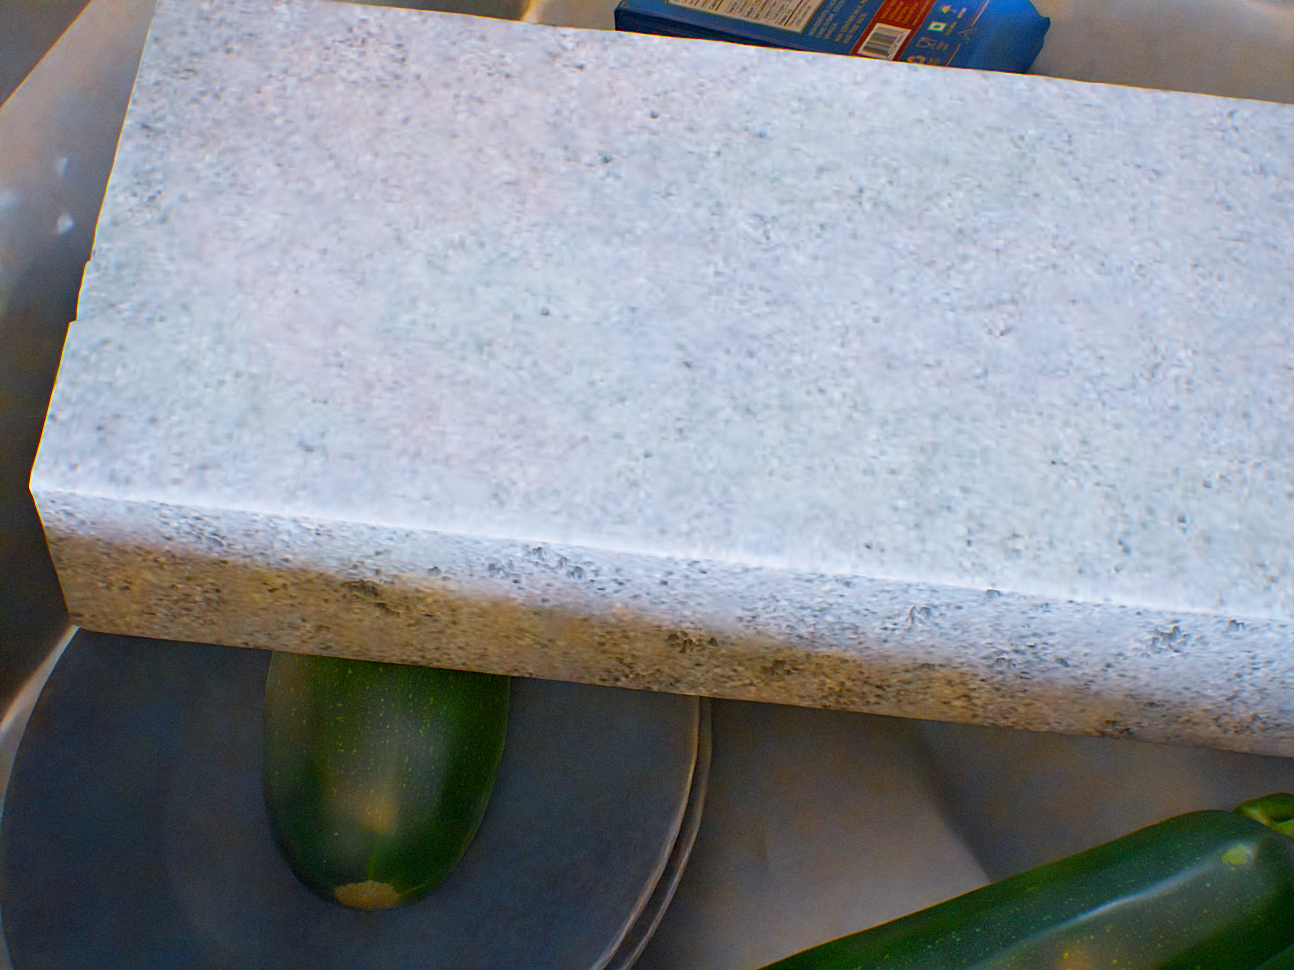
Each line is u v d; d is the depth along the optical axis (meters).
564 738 0.431
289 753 0.394
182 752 0.460
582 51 0.407
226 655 0.470
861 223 0.388
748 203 0.389
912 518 0.355
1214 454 0.366
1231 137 0.405
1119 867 0.360
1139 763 0.408
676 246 0.383
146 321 0.367
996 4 0.497
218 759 0.456
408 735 0.391
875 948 0.362
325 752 0.389
